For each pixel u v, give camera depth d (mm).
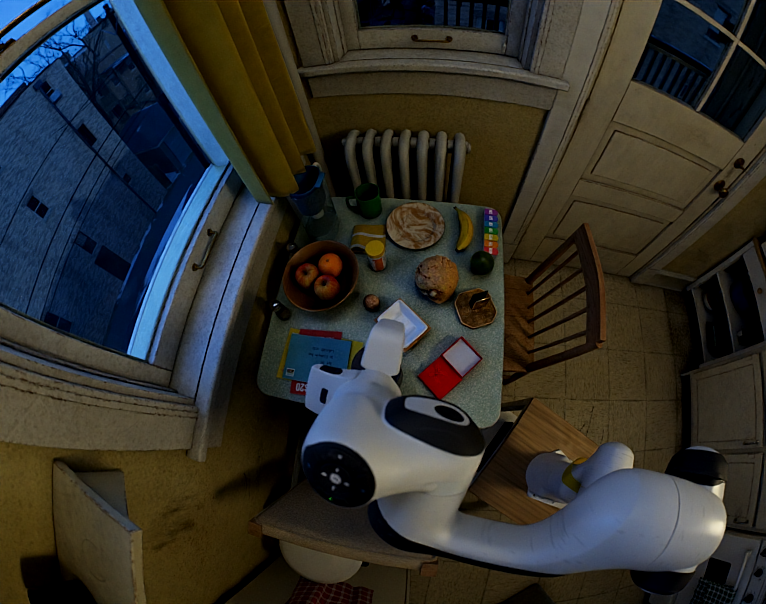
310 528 534
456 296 837
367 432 239
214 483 645
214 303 673
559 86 626
